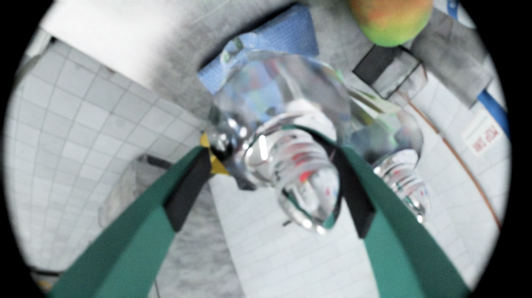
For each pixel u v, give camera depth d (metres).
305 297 1.124
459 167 0.532
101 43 0.126
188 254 1.198
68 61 0.688
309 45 0.188
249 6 0.154
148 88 0.183
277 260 1.318
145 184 1.253
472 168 0.447
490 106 0.159
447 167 0.627
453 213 0.729
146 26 0.135
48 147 0.967
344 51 0.234
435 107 0.516
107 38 0.126
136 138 1.295
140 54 0.152
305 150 0.051
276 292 1.238
